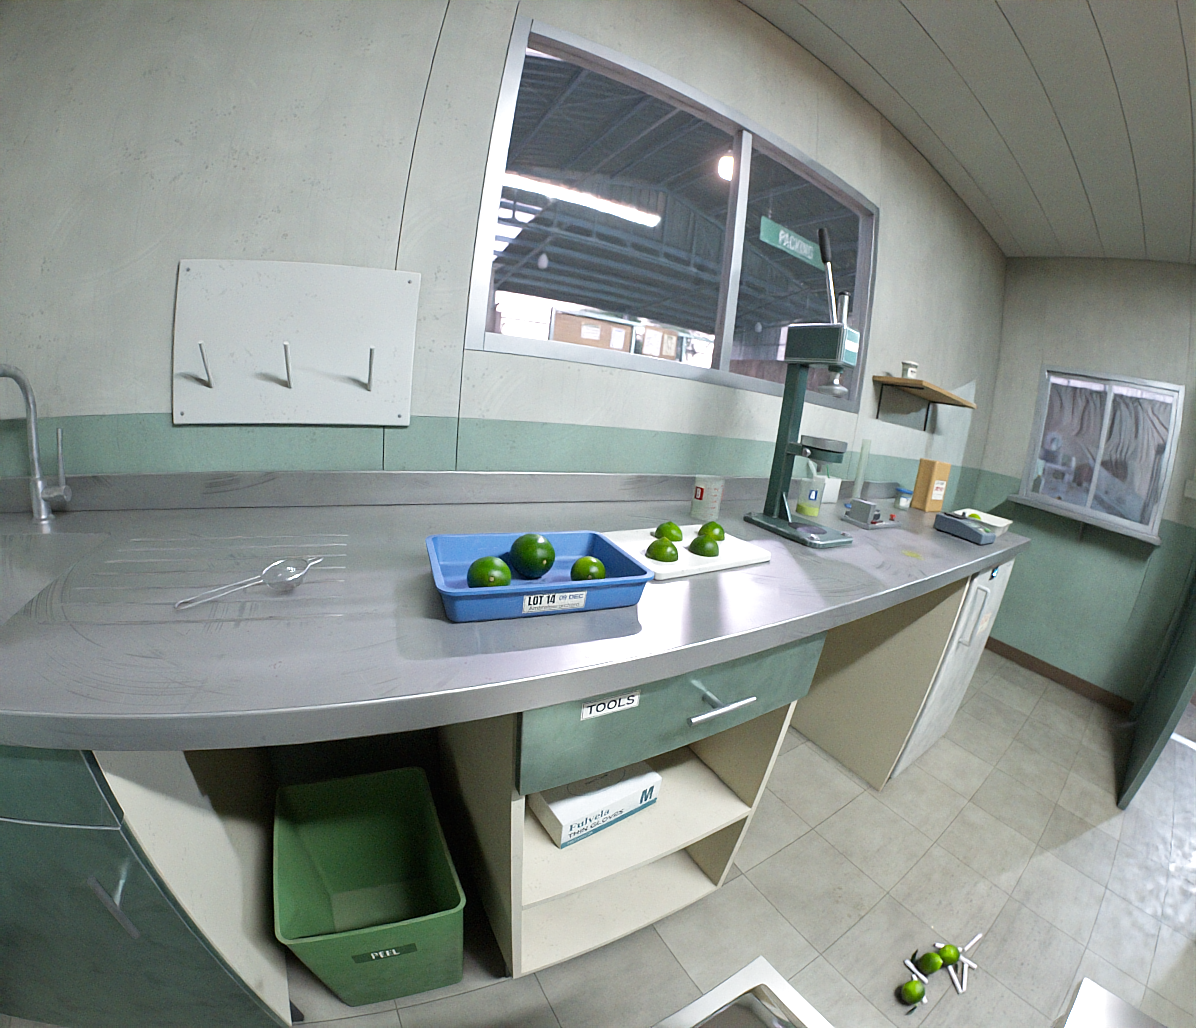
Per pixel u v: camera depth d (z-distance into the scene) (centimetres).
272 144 58.6
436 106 70.0
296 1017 46.5
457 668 39.7
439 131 72.1
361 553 62.2
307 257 68.7
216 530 61.1
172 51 41.1
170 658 31.0
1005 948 63.3
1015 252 195.0
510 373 93.7
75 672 24.5
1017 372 211.7
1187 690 82.4
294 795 71.3
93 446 56.6
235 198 58.8
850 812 119.9
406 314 79.5
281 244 65.7
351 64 59.4
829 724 149.0
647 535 83.0
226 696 29.1
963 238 172.7
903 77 102.1
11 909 16.3
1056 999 43.8
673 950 78.4
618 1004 65.1
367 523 75.2
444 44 65.6
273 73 53.2
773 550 87.0
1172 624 132.0
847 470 160.2
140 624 33.9
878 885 92.1
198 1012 31.1
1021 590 213.8
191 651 32.8
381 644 41.3
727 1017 22.1
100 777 24.7
